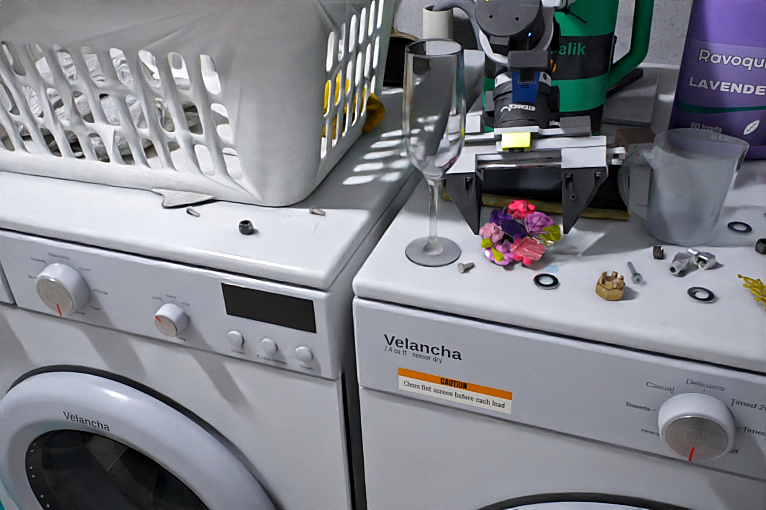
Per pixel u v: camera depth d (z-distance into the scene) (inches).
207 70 45.61
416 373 29.15
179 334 33.13
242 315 30.93
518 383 27.57
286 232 31.08
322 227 31.34
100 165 34.63
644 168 35.15
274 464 36.18
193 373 34.57
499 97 28.98
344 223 31.57
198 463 35.53
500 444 29.86
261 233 31.07
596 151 27.27
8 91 40.87
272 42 27.37
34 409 37.89
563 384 26.83
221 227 31.63
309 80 29.67
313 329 29.87
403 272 28.17
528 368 27.01
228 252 29.85
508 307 26.12
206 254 29.99
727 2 32.32
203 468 35.58
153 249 30.85
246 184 32.47
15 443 40.59
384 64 40.28
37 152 38.83
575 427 27.73
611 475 28.61
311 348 30.55
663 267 27.87
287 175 31.83
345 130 36.67
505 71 29.37
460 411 29.67
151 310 32.93
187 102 39.76
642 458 27.59
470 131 29.03
